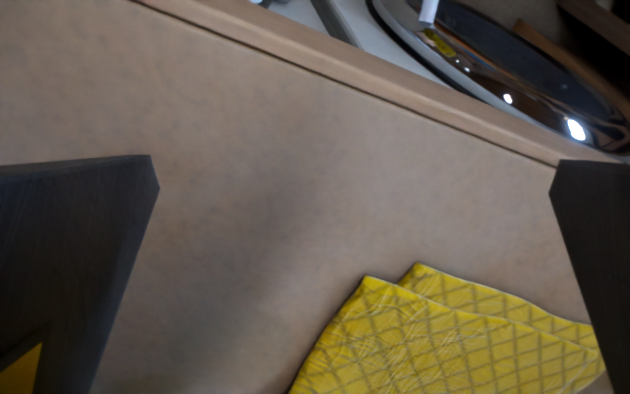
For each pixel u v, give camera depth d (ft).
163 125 1.062
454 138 1.226
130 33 0.949
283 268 1.352
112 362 1.422
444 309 1.511
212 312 1.391
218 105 1.062
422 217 1.348
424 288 1.478
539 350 1.741
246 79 1.042
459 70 2.334
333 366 1.566
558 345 1.745
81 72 0.970
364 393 1.686
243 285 1.358
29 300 0.283
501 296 1.562
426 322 1.534
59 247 0.312
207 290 1.342
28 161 1.048
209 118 1.074
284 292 1.402
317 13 2.640
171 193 1.157
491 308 1.591
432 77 2.324
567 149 1.376
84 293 0.342
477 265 1.495
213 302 1.371
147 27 0.949
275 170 1.178
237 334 1.458
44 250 0.296
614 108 2.979
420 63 2.541
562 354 1.783
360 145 1.185
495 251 1.477
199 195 1.175
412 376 1.689
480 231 1.419
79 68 0.966
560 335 1.749
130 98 1.017
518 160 1.303
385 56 2.228
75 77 0.973
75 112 1.011
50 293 0.303
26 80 0.959
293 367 1.591
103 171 0.366
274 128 1.117
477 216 1.385
